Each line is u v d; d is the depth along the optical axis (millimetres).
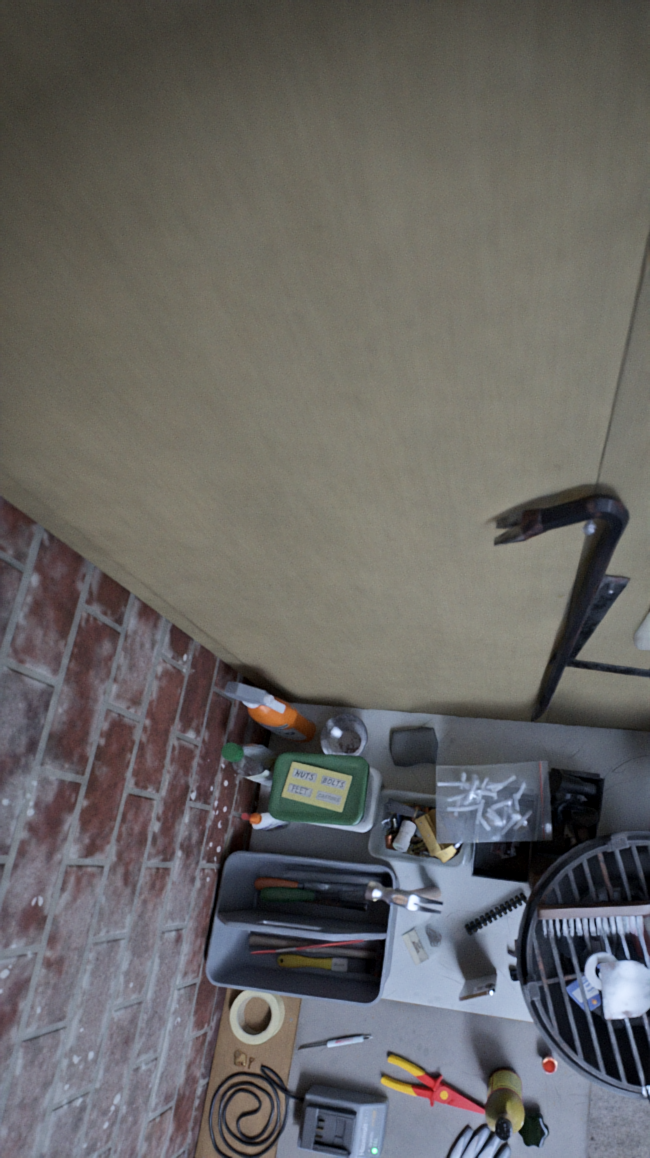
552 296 301
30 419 441
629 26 203
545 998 736
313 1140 953
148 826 826
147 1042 871
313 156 253
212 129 247
